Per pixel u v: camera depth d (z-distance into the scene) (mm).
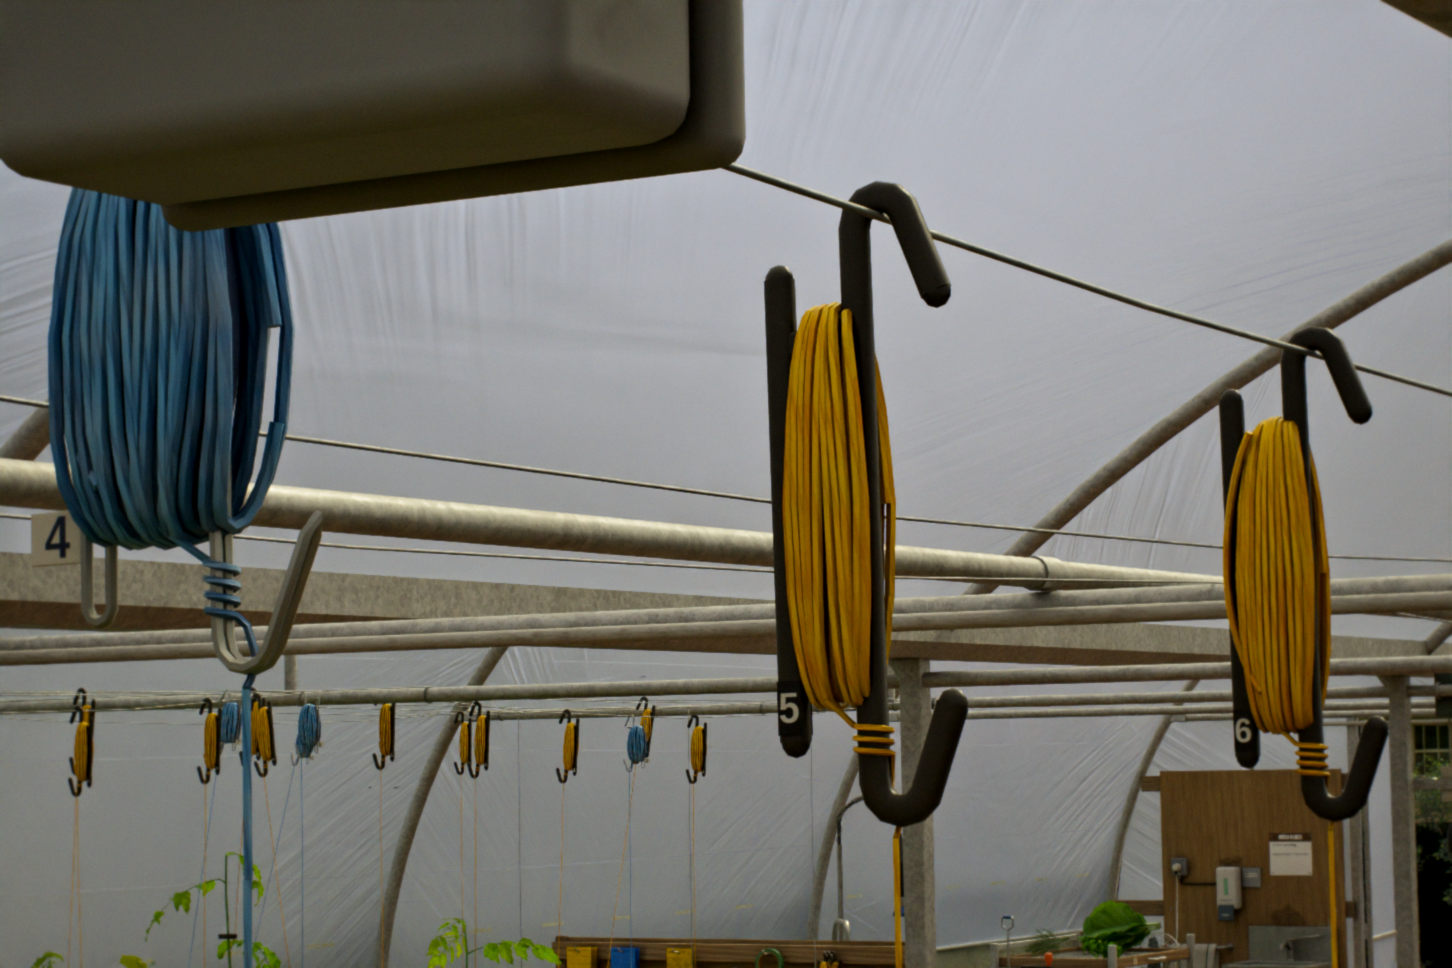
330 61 415
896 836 984
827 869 13993
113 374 735
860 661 986
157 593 4882
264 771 7529
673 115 425
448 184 452
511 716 11199
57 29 438
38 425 4373
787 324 1011
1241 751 1305
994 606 3666
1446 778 9622
